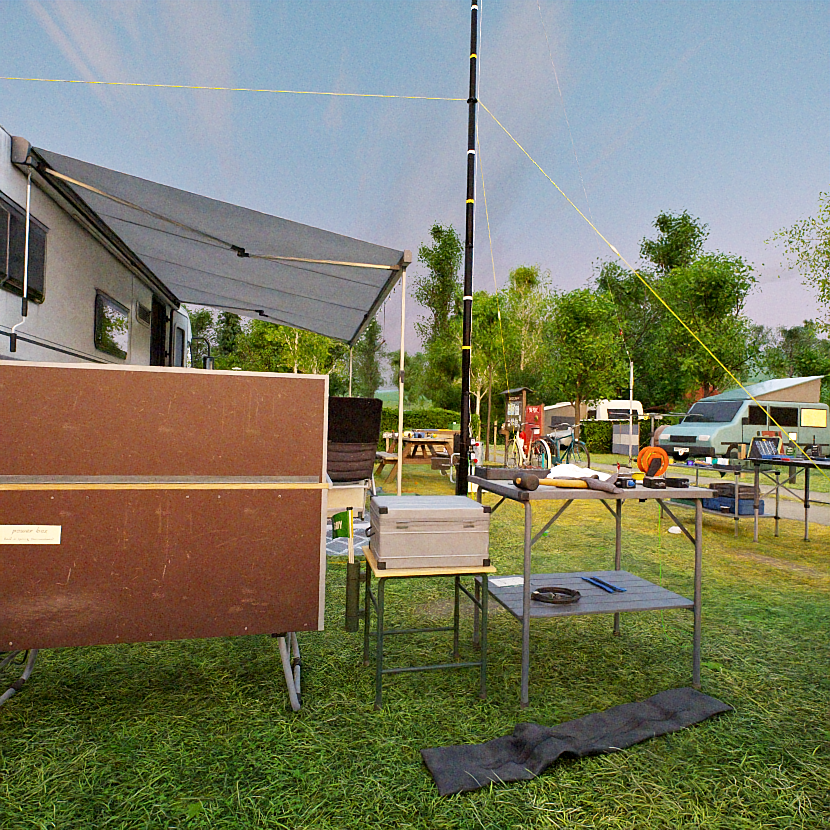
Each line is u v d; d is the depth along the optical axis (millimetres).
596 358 18384
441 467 7597
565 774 1312
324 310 5743
